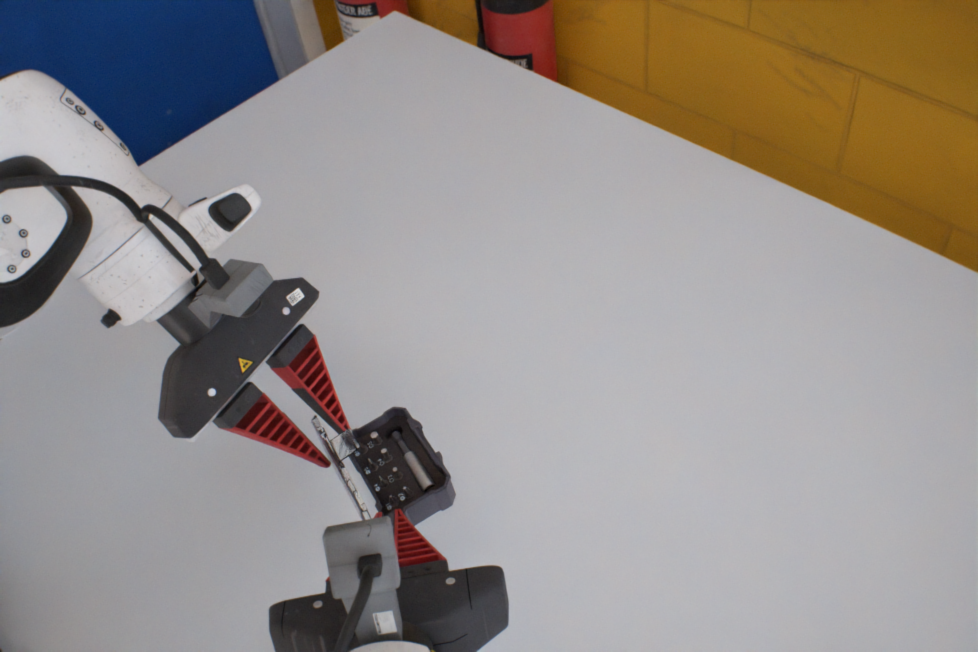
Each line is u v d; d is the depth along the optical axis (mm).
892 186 1447
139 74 2231
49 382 1098
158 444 1015
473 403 1000
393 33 1530
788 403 951
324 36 2383
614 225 1159
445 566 591
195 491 968
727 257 1099
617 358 1017
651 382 990
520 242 1160
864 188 1490
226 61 2392
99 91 2177
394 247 1182
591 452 940
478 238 1174
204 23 2291
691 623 811
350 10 2003
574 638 815
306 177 1301
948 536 832
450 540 893
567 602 838
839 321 1014
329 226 1225
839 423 928
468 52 1464
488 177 1252
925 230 1451
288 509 939
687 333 1029
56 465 1013
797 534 854
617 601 832
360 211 1238
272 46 2441
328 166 1312
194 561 912
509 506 910
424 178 1268
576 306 1076
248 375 664
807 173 1560
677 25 1569
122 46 2163
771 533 858
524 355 1036
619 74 1747
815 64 1413
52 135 570
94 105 2185
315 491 950
